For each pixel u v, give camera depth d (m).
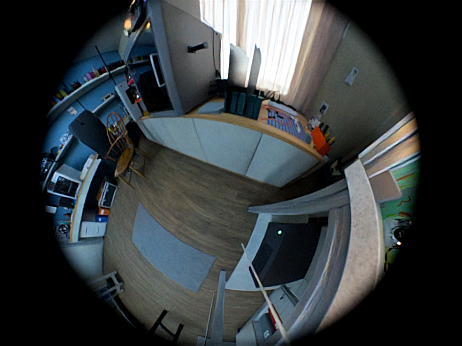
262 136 0.387
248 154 0.548
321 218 0.468
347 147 0.311
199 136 0.567
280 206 0.233
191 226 0.595
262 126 0.352
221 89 0.480
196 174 0.859
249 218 0.660
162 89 0.375
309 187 0.777
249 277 0.194
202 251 0.464
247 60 0.226
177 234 0.524
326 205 0.064
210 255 0.444
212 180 0.834
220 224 0.630
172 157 0.956
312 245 0.154
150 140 1.145
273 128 0.352
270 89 0.435
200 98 0.421
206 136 0.543
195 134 0.562
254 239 0.391
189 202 0.713
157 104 0.430
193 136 0.591
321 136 0.263
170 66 0.112
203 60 0.207
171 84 0.193
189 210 0.674
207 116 0.390
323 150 0.267
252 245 0.367
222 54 0.270
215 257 0.435
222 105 0.432
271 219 0.457
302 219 0.419
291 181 0.603
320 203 0.080
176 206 0.677
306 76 0.189
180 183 0.800
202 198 0.743
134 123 1.013
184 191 0.763
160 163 0.908
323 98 0.247
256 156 0.533
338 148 0.441
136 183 0.721
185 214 0.649
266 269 0.146
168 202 0.684
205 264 0.372
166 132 0.676
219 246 0.512
